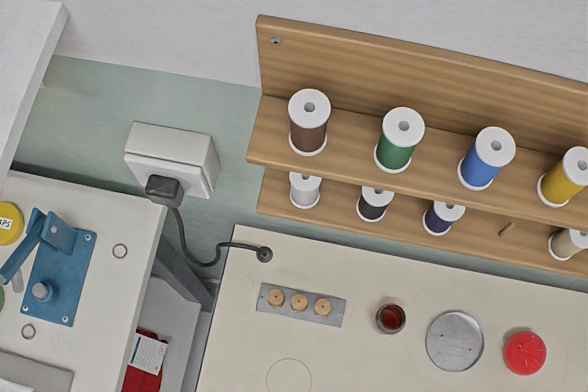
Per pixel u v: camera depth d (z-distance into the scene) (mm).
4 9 434
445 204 556
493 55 390
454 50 396
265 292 846
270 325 836
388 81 436
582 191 470
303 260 863
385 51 400
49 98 623
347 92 465
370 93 459
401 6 365
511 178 474
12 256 673
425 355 821
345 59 421
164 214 863
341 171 477
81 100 612
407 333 831
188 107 577
